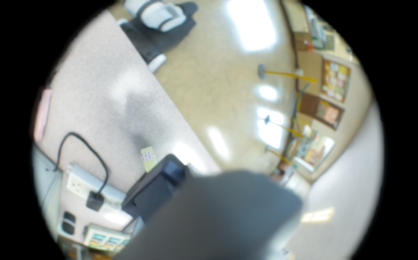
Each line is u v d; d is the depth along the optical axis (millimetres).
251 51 988
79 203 98
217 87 1097
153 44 409
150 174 80
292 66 1760
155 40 394
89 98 69
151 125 159
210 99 1141
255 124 1951
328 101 1613
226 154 1874
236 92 1285
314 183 4113
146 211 74
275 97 1934
